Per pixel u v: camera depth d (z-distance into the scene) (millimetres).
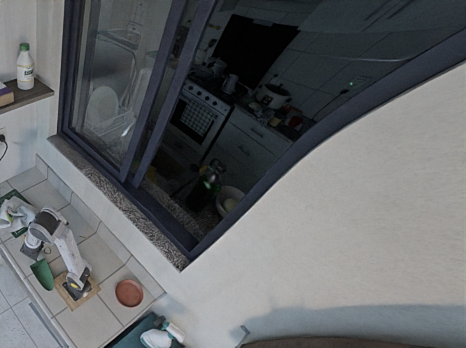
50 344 1664
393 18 1312
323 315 443
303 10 1635
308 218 394
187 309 865
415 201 304
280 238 457
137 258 1016
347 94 1620
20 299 1845
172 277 869
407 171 297
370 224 337
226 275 641
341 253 376
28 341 1674
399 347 347
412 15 1287
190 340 924
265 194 453
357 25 1370
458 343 351
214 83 2169
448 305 336
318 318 453
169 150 1462
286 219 431
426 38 1434
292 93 1853
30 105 1098
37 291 1034
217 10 1800
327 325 446
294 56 1746
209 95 2056
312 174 362
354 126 306
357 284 381
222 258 632
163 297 973
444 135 276
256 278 551
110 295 1024
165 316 1018
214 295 714
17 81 887
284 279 482
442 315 344
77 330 945
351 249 365
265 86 1845
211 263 677
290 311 497
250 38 1910
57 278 1050
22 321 1753
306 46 1682
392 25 1319
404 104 279
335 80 1652
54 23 750
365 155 310
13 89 899
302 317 479
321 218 377
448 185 288
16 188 1338
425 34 1432
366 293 379
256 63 1966
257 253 524
